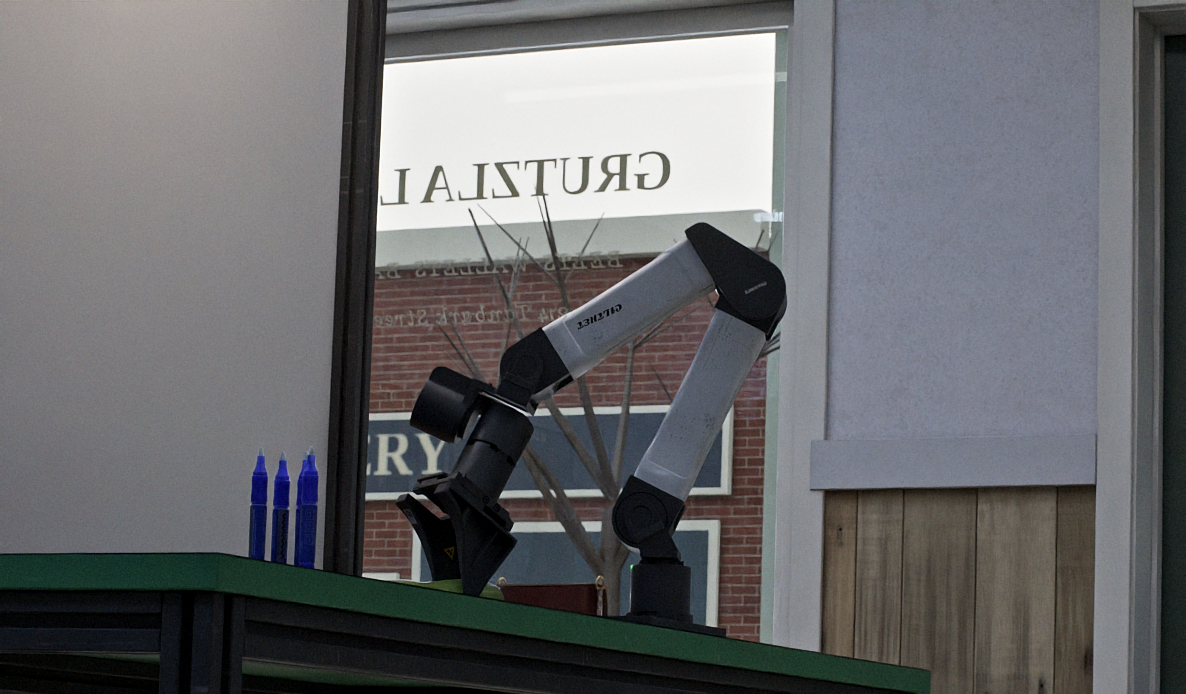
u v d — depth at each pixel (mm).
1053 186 5710
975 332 5735
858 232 5861
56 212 3754
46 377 3725
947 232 5786
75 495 3769
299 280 4239
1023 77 5764
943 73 5833
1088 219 5672
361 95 4343
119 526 3848
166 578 2515
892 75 5876
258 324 4145
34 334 3707
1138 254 5626
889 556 5746
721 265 3324
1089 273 5658
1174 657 5633
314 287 4273
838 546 5791
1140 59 5685
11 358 3665
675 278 3344
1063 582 5598
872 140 5875
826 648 5773
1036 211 5717
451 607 2829
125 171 3885
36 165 3721
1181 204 5746
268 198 4177
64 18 3779
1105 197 5650
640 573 3305
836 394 5835
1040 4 5769
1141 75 5687
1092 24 5720
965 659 5657
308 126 4272
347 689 4201
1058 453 5616
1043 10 5765
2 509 3639
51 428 3731
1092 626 5564
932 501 5727
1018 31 5780
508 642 2944
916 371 5774
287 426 4200
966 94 5807
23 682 3566
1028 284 5704
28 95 3710
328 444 4288
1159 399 5681
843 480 5785
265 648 2571
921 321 5783
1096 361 5629
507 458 3339
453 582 3284
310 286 4264
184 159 4002
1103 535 5564
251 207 4139
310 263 4266
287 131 4224
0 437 3641
